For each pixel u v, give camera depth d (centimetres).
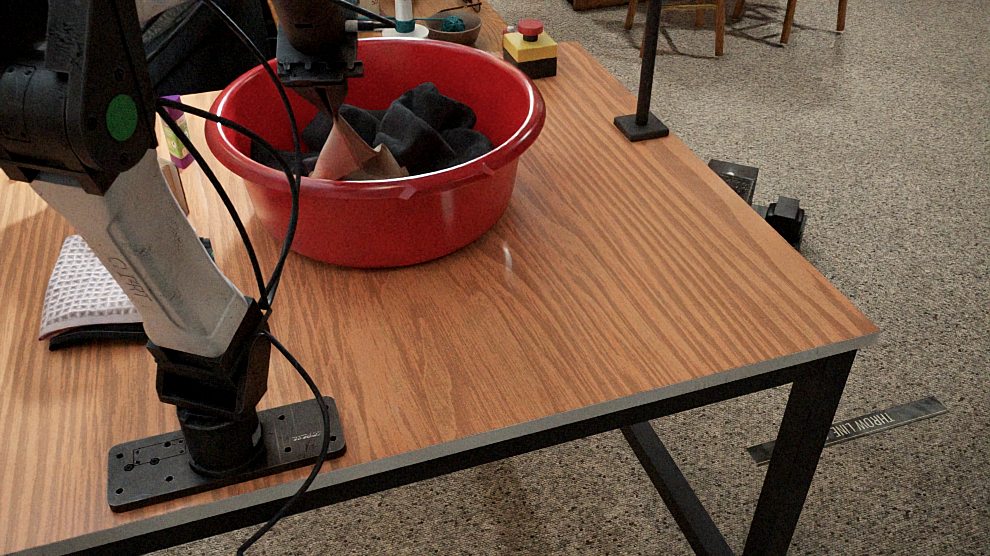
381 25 79.8
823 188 250.9
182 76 193.2
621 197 109.3
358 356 86.1
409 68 116.0
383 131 104.5
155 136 51.2
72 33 44.9
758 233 102.8
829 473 167.9
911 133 277.2
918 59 322.9
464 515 160.5
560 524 158.8
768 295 93.5
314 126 111.3
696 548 131.9
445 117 107.1
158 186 55.6
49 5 45.1
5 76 46.6
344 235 92.1
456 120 109.2
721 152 268.0
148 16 51.7
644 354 86.1
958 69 315.7
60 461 75.6
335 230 91.8
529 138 94.0
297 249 96.9
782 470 103.5
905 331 200.9
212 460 71.8
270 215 95.7
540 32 134.5
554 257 99.2
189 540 75.4
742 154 266.9
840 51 329.1
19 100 46.1
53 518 70.8
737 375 85.4
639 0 370.0
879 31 344.7
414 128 101.1
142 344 87.7
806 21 353.4
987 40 336.9
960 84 305.7
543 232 103.2
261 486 73.3
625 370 84.3
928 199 246.0
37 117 46.0
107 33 46.0
